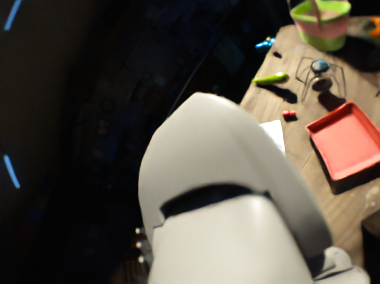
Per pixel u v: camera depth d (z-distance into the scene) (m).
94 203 1.764
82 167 1.640
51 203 0.947
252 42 1.574
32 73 0.338
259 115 0.400
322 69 0.151
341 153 0.129
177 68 1.698
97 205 1.779
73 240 0.826
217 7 1.292
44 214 0.692
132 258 1.226
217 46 1.186
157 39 1.317
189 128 0.050
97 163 1.691
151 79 1.613
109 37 0.856
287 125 0.291
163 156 0.054
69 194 1.321
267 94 0.391
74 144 1.238
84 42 0.833
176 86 1.466
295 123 0.268
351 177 0.095
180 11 1.172
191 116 0.054
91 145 1.589
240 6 1.265
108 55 1.120
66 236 0.786
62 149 1.292
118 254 1.152
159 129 0.089
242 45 1.493
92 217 1.454
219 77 1.595
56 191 1.156
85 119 1.364
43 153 0.785
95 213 1.576
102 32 0.777
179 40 1.312
